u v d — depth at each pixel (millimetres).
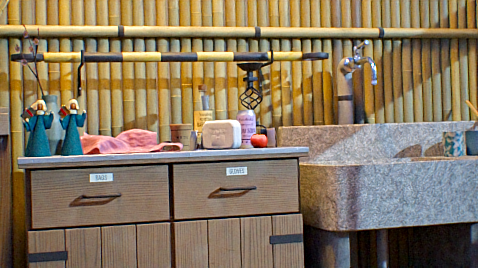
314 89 3162
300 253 2560
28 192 2342
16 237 2819
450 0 3348
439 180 2624
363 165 2545
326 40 3178
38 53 2692
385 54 3254
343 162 3001
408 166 2591
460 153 3027
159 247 2428
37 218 2327
